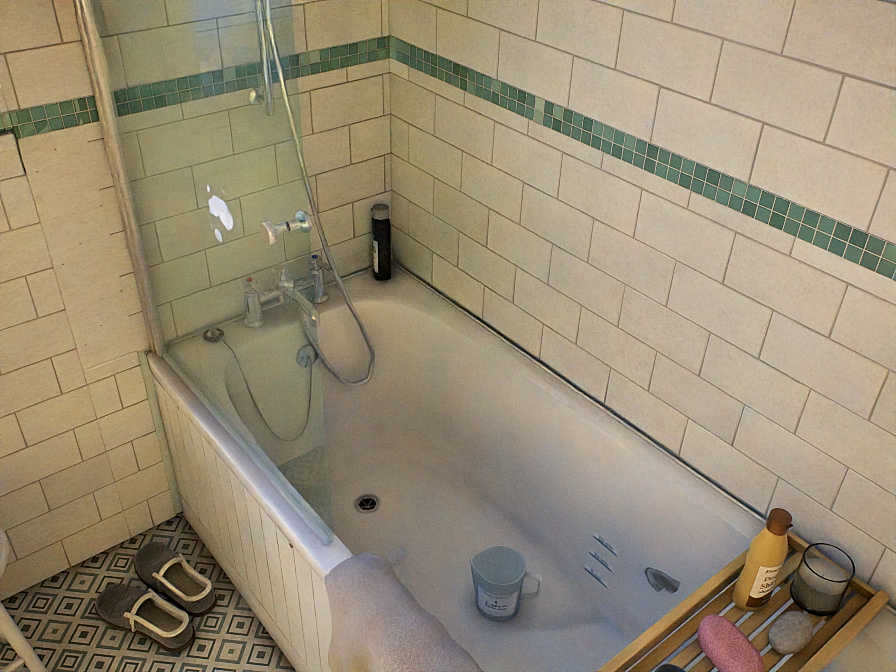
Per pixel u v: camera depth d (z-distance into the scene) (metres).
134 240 1.747
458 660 1.305
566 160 1.659
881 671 1.364
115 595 2.003
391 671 1.303
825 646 1.316
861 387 1.323
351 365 2.195
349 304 2.076
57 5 1.497
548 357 1.928
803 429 1.439
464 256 2.049
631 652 1.299
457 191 1.978
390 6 1.929
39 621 1.992
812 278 1.323
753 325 1.444
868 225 1.223
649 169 1.503
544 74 1.623
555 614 1.883
